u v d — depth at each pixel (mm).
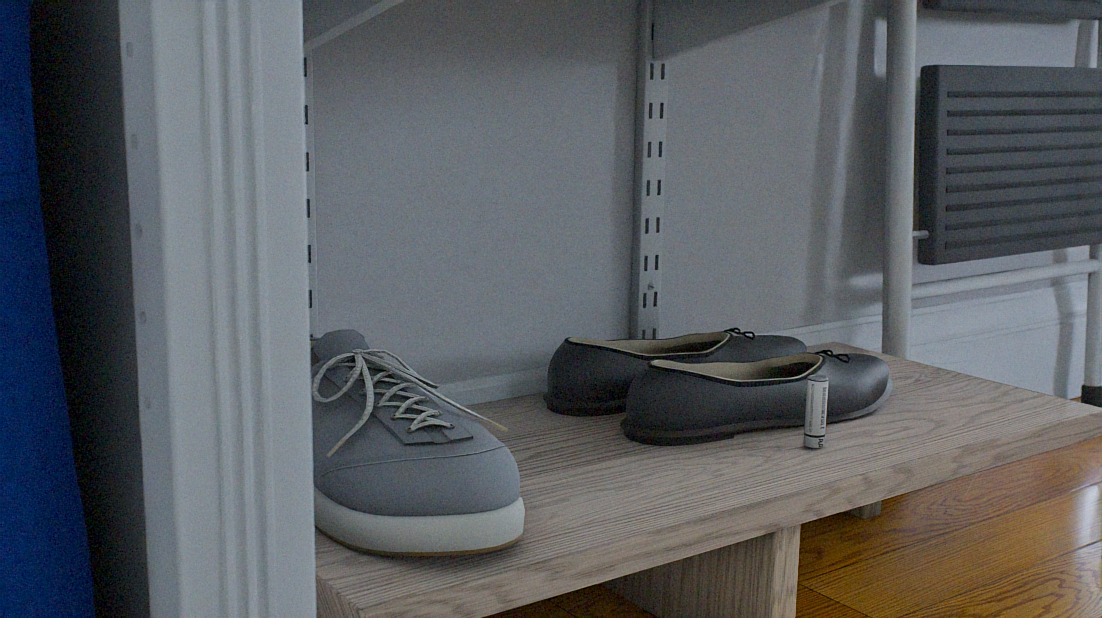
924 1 1146
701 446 853
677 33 975
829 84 1150
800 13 875
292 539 468
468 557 655
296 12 434
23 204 440
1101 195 1322
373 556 654
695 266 1088
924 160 1164
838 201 1184
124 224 494
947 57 1245
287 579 470
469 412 687
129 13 424
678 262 1075
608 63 993
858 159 1191
